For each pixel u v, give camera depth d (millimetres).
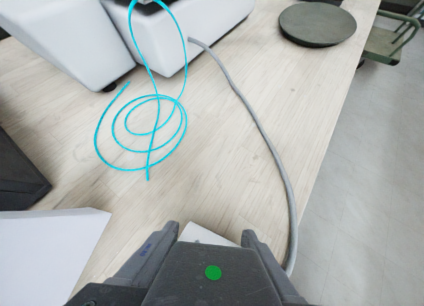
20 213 90
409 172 1104
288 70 264
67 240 112
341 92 237
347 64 271
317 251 877
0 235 77
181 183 169
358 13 369
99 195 163
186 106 224
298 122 209
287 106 223
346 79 252
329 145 1216
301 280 815
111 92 240
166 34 189
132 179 171
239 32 328
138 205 158
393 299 777
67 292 121
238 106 224
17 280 87
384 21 2217
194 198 161
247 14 330
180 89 242
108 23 188
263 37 317
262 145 192
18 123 211
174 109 217
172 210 155
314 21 342
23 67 272
